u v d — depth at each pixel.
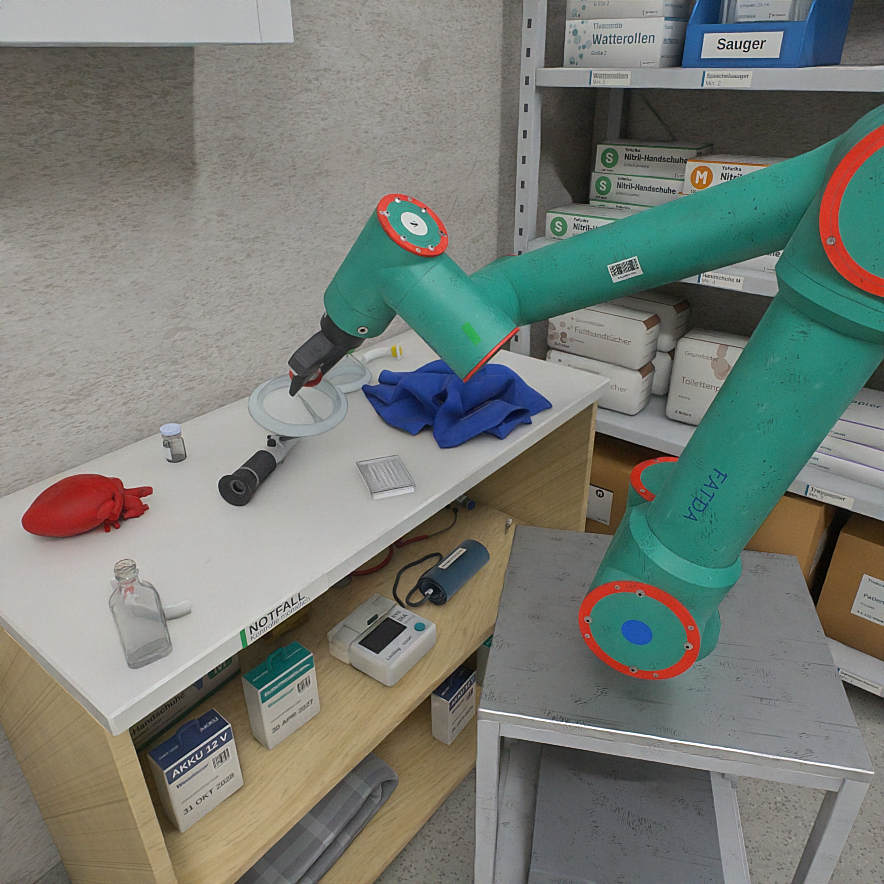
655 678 0.709
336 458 1.030
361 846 1.207
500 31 1.464
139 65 0.930
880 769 1.438
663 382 1.744
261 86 1.077
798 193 0.615
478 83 1.458
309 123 1.164
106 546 0.850
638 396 1.646
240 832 0.915
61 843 1.122
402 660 1.117
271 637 1.205
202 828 0.920
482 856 0.934
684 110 1.709
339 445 1.064
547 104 1.669
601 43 1.382
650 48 1.334
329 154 1.215
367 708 1.086
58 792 0.952
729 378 0.596
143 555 0.834
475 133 1.497
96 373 1.007
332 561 0.820
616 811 1.094
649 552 0.663
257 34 0.823
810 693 0.819
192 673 0.692
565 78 1.406
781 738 0.766
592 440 1.342
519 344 1.721
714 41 1.251
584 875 1.009
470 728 1.416
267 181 1.134
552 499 1.445
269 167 1.129
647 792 1.121
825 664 0.857
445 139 1.430
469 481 0.994
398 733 1.407
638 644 0.700
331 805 1.209
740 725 0.781
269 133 1.111
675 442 1.563
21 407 0.941
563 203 1.855
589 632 0.721
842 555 1.504
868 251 0.471
